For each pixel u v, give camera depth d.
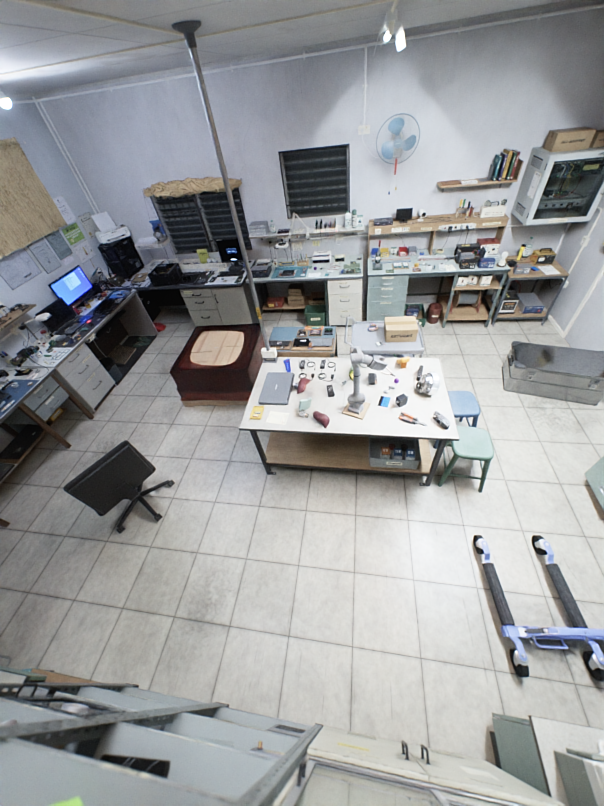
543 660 1.722
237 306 4.107
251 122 3.249
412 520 2.329
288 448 2.659
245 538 2.368
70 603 2.181
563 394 2.919
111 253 4.037
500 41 2.630
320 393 2.349
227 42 1.981
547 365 2.841
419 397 2.213
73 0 0.884
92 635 2.033
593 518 2.205
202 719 1.245
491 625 1.851
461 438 2.279
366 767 0.969
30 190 3.258
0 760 0.598
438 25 2.603
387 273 3.557
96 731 0.881
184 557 2.318
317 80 2.954
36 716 0.884
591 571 1.986
